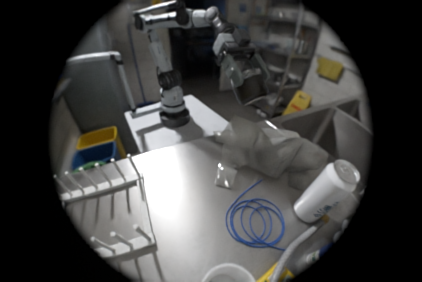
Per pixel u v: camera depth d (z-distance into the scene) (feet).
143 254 0.821
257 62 1.175
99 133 4.065
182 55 10.604
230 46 1.025
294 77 6.489
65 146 2.956
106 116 4.106
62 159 2.702
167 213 1.046
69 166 2.931
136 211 1.039
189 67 14.935
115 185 1.147
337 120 2.571
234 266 0.586
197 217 1.035
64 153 2.845
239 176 1.326
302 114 2.273
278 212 1.071
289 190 1.221
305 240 0.857
